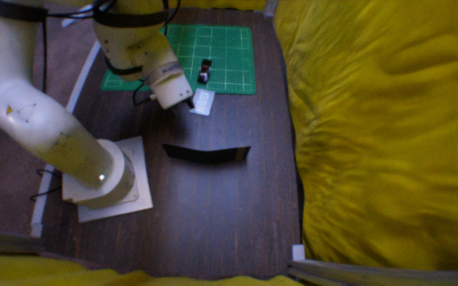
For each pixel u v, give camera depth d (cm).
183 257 41.9
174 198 47.4
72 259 96.4
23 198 107.9
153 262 41.0
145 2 29.7
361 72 27.4
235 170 51.0
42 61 158.0
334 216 33.1
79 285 25.4
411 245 17.2
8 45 23.2
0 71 23.5
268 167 51.6
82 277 28.4
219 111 57.9
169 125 55.4
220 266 41.4
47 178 47.4
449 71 14.8
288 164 52.2
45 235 40.3
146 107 57.5
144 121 55.6
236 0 76.8
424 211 16.3
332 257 32.1
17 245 31.7
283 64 136.3
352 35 30.2
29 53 27.0
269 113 58.4
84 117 55.3
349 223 28.6
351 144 31.5
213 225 45.2
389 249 20.2
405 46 19.2
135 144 51.7
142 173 48.6
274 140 54.9
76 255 40.0
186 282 35.6
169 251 42.2
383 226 21.7
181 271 40.6
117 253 41.2
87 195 38.3
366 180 26.6
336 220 32.2
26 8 22.3
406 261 17.5
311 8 45.3
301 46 51.9
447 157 14.4
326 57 38.8
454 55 14.0
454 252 12.5
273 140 54.9
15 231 98.6
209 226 45.1
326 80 39.5
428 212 15.8
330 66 37.8
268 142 54.6
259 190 49.1
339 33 33.7
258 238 44.3
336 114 34.4
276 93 61.6
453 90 14.5
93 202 40.6
